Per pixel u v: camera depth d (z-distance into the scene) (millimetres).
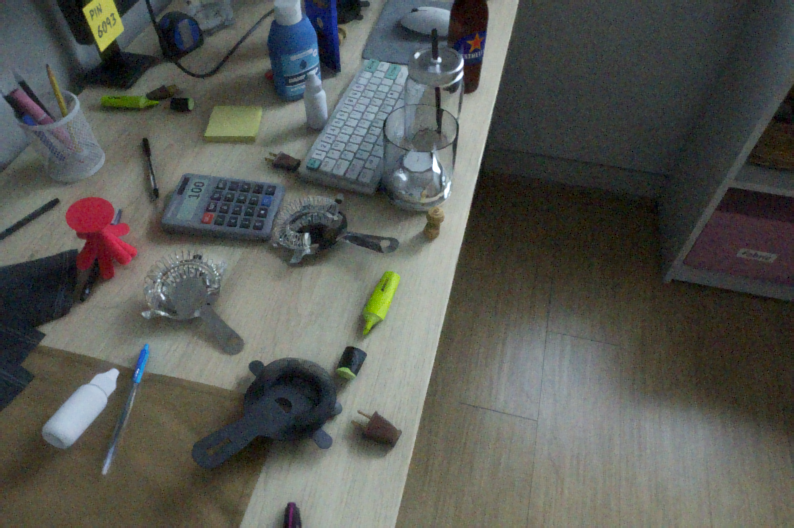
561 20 1493
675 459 1310
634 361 1468
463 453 1320
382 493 553
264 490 555
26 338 657
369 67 959
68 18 624
